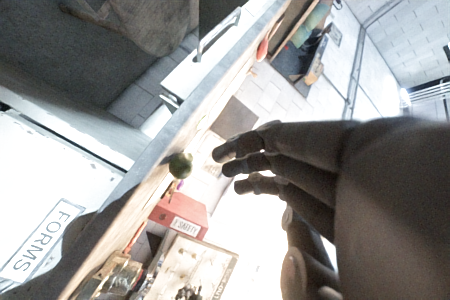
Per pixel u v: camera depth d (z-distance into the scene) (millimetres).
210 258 772
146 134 729
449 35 1950
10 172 118
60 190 132
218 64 207
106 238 134
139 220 303
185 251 727
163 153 162
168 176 313
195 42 962
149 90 799
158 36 325
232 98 731
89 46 459
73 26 386
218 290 762
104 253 164
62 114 176
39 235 119
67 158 137
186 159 188
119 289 190
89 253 121
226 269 798
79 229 133
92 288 140
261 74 1169
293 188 64
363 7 2242
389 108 2398
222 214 857
